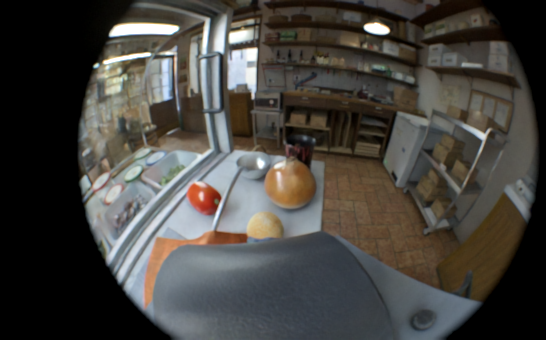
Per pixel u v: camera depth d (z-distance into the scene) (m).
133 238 0.088
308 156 0.282
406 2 1.363
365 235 1.073
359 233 1.095
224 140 0.358
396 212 1.294
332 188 1.619
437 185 1.119
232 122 2.539
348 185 1.680
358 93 2.396
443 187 1.114
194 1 0.118
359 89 2.370
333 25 1.750
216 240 0.128
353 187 1.650
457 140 0.922
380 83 2.261
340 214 1.288
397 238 1.012
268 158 0.319
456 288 0.300
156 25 0.118
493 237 0.234
